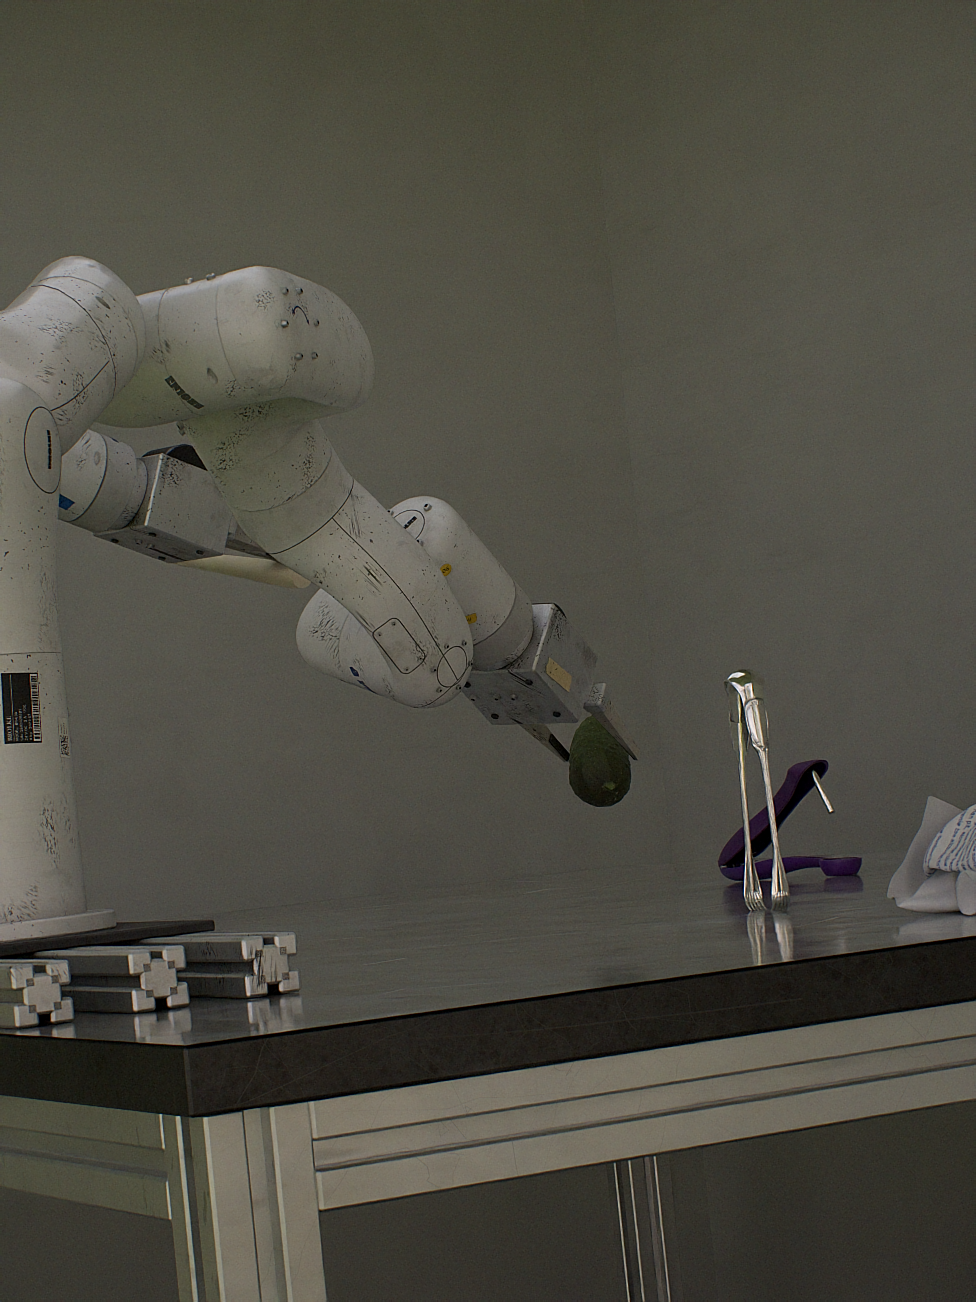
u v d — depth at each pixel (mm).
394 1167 1308
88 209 3198
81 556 3160
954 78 2906
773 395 3213
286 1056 1279
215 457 2103
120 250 3210
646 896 2314
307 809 3253
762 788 3282
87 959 1553
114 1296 3107
